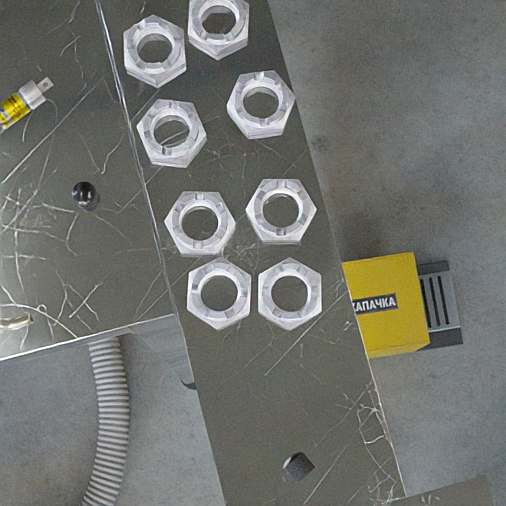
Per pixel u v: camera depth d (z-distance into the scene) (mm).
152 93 843
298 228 807
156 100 842
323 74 1736
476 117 1725
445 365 1656
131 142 838
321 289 817
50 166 833
